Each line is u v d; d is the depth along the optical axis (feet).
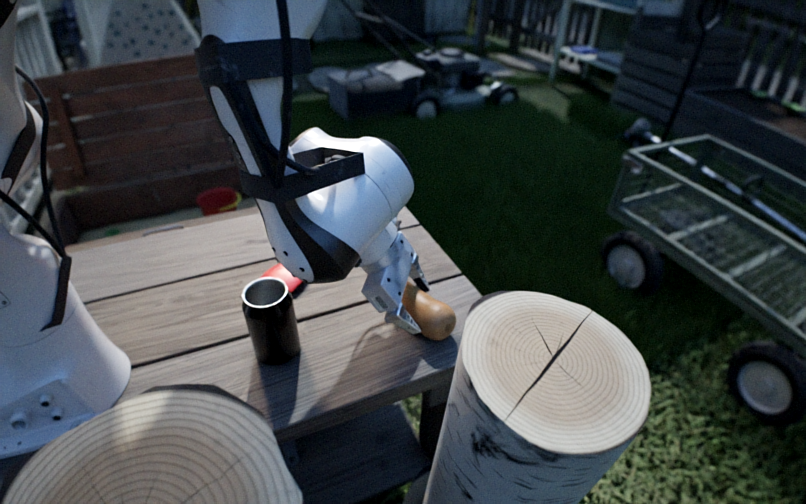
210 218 4.777
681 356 4.259
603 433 0.902
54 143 5.000
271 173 1.135
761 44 8.494
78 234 5.458
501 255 5.597
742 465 3.301
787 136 6.281
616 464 3.392
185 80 5.375
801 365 3.226
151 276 2.440
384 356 2.029
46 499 0.719
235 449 0.839
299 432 1.788
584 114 9.688
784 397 3.385
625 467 3.491
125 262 2.535
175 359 1.972
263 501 0.763
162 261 2.554
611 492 3.319
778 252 4.245
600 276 5.399
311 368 1.963
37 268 1.371
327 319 2.212
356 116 8.731
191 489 0.770
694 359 4.443
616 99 10.035
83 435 0.833
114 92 5.076
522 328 1.132
